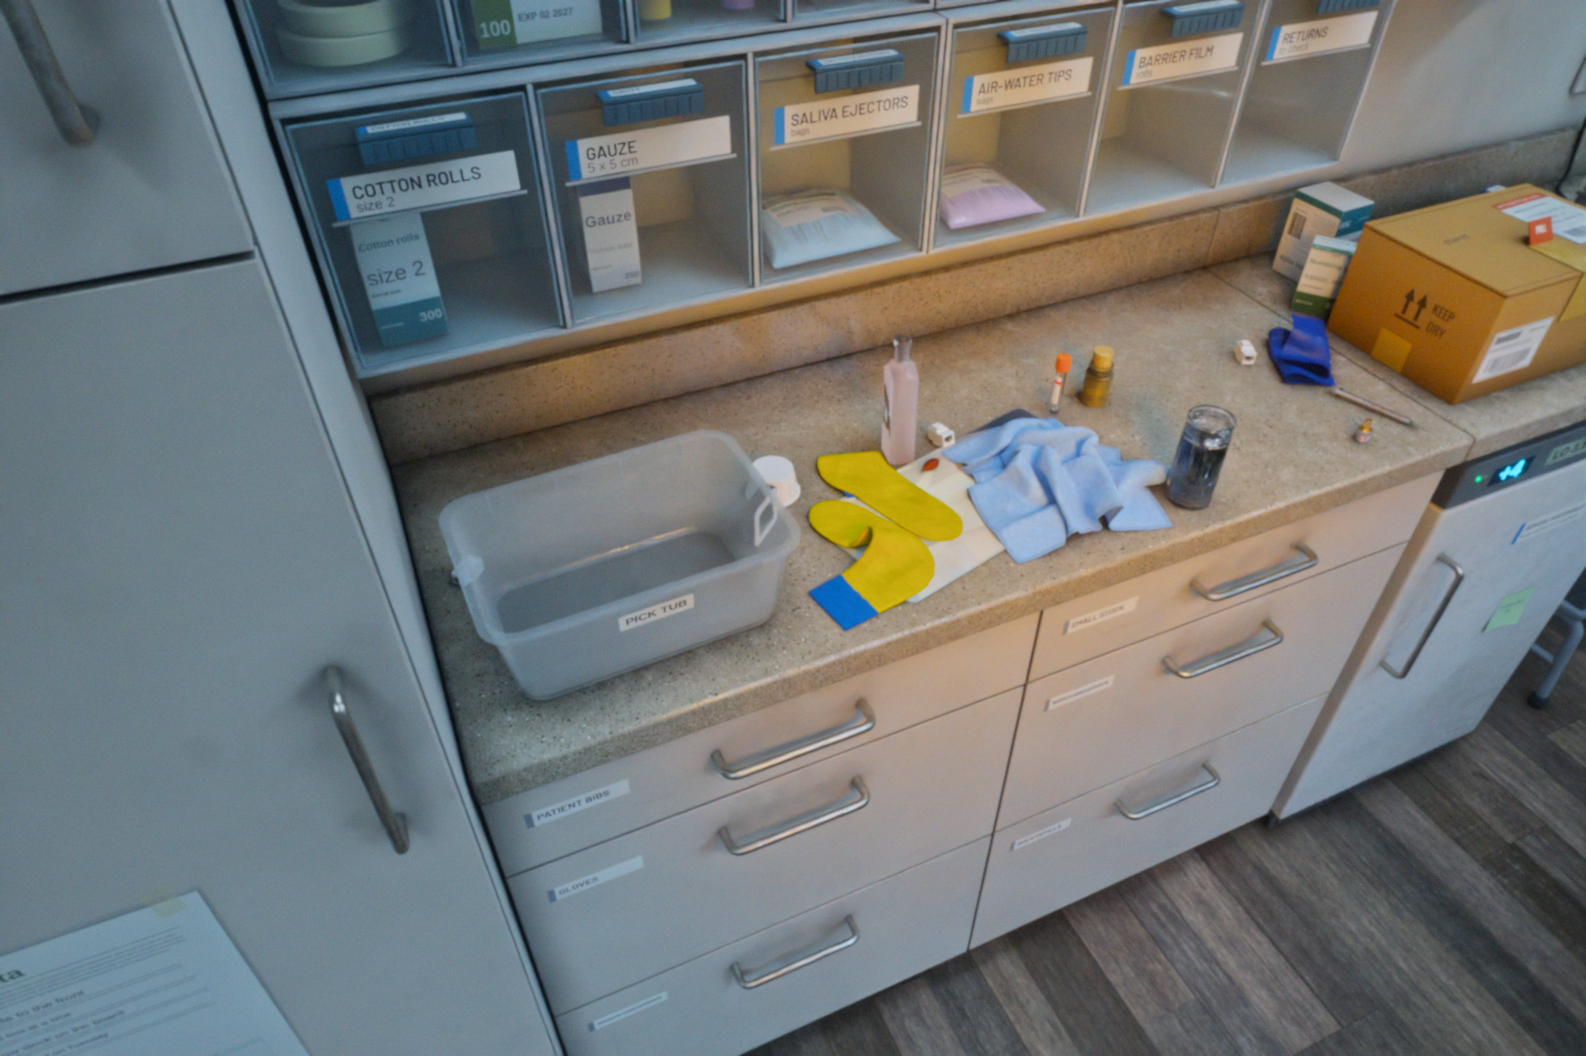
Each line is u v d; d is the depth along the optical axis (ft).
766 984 4.539
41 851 2.092
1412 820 6.205
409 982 2.889
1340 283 4.668
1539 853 6.036
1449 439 4.076
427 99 3.285
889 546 3.511
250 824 2.282
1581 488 4.871
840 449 4.045
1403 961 5.554
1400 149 5.331
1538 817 6.217
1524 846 6.071
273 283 1.676
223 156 1.527
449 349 3.183
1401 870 5.958
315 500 1.869
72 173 1.417
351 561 1.978
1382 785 6.393
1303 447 4.041
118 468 1.687
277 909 2.485
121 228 1.481
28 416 1.583
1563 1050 5.205
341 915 2.595
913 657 3.489
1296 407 4.246
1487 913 5.758
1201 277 5.089
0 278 1.457
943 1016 5.347
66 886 2.174
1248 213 5.062
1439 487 4.421
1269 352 4.566
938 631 3.371
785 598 3.429
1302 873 5.947
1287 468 3.941
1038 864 4.964
